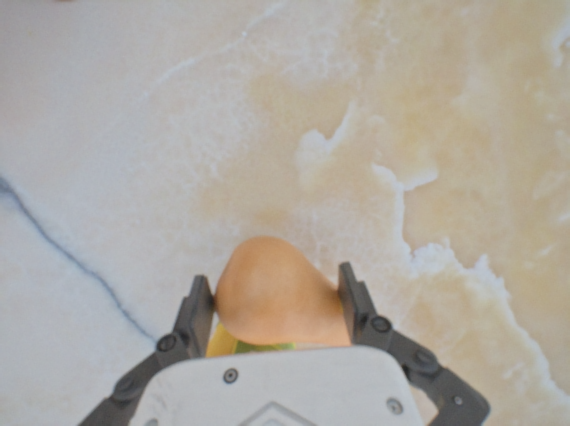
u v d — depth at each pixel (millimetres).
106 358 275
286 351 112
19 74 239
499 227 258
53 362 275
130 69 239
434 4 233
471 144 248
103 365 276
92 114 244
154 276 263
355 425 89
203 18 233
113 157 249
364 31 235
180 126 245
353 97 242
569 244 261
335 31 235
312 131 246
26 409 282
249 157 249
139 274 263
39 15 233
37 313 268
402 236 259
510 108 244
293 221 257
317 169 251
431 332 272
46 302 267
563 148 249
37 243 259
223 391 100
